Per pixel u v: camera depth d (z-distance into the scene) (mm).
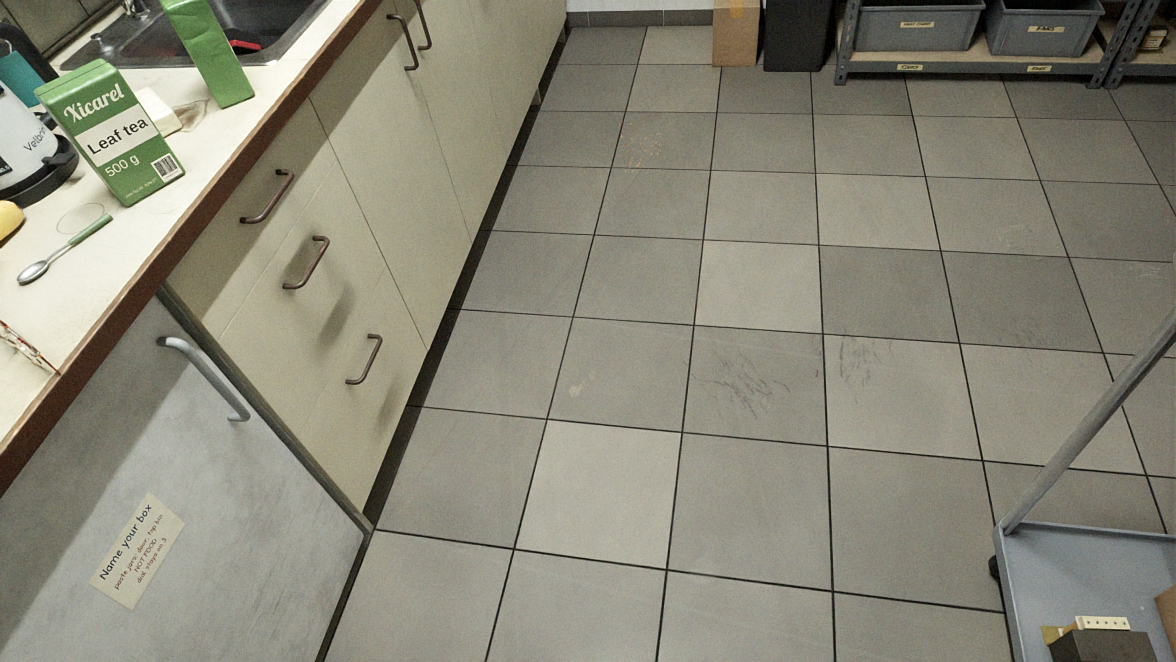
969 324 1771
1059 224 1965
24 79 1157
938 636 1305
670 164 2330
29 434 723
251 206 1079
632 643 1358
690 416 1682
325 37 1228
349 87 1326
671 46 2837
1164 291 1772
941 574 1378
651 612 1392
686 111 2522
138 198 953
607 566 1463
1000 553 1239
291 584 1259
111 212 949
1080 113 2284
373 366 1494
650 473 1595
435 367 1866
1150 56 2288
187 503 995
